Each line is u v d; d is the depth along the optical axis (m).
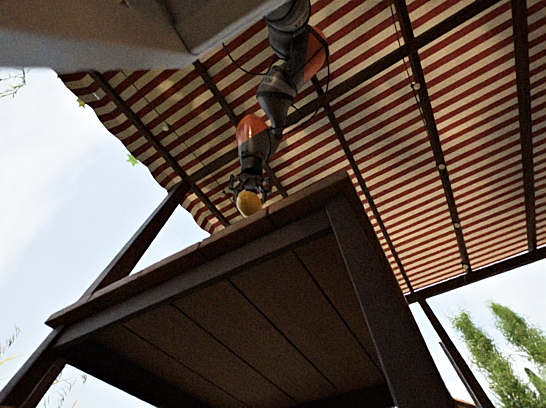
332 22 1.803
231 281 0.489
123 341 0.580
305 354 0.625
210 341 0.587
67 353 0.520
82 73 1.959
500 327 19.975
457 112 2.160
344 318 0.549
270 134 0.869
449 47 1.904
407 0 1.749
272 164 2.384
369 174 2.469
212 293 0.497
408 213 2.705
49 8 0.107
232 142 2.277
